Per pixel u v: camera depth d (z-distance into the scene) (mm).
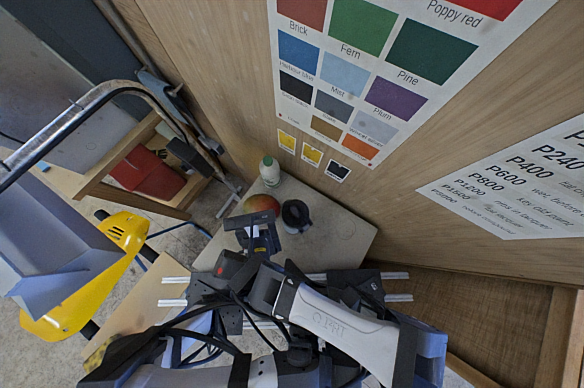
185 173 1541
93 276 364
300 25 273
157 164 1157
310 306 277
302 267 683
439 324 652
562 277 395
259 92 466
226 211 1658
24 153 316
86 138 728
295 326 313
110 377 200
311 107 402
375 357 226
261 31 320
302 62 323
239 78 465
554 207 281
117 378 199
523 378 410
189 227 1616
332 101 356
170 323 316
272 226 476
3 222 320
